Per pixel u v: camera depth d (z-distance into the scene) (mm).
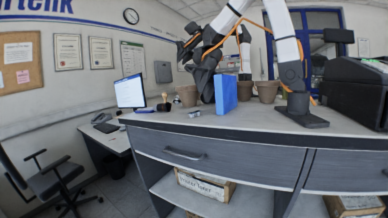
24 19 425
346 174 176
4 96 432
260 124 272
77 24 932
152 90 2146
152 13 1887
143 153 549
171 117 414
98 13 1107
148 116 465
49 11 613
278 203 388
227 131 282
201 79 384
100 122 1154
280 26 245
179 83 2817
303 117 250
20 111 581
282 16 231
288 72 259
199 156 372
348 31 252
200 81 383
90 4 977
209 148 345
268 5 240
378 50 1085
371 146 126
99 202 939
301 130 210
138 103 1095
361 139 138
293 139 214
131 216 855
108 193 1095
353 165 165
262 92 492
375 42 1076
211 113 416
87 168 1207
